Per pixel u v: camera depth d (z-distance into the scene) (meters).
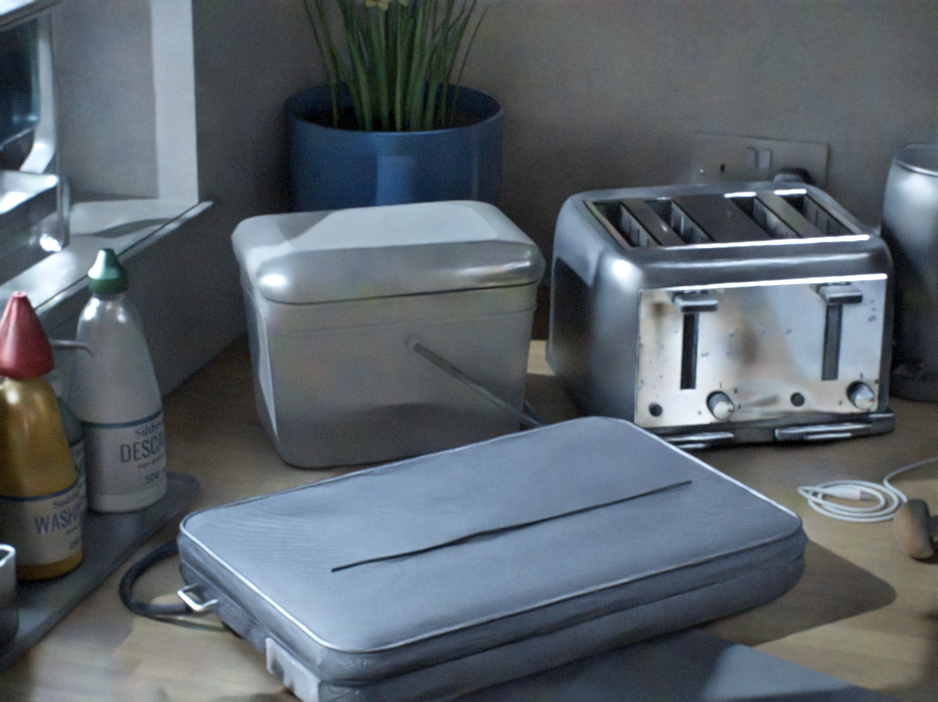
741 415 2.098
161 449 1.969
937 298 2.211
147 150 2.255
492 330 2.056
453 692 1.644
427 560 1.706
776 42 2.389
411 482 1.857
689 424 2.091
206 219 2.244
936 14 2.327
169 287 2.216
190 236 2.213
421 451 2.087
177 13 2.195
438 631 1.620
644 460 1.898
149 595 1.826
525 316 2.065
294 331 2.002
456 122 2.397
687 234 2.190
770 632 1.777
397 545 1.734
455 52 2.390
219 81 2.271
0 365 1.786
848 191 2.418
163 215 2.215
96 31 2.229
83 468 1.915
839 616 1.804
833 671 1.719
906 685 1.699
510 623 1.651
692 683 1.689
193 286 2.270
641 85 2.451
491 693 1.671
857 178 2.410
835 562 1.896
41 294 1.991
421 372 2.053
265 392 2.103
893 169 2.231
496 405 2.090
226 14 2.268
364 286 1.996
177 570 1.869
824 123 2.401
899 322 2.239
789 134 2.417
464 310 2.040
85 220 2.197
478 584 1.678
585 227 2.150
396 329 2.028
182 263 2.239
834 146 2.406
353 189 2.301
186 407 2.205
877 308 2.089
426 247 2.039
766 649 1.751
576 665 1.713
